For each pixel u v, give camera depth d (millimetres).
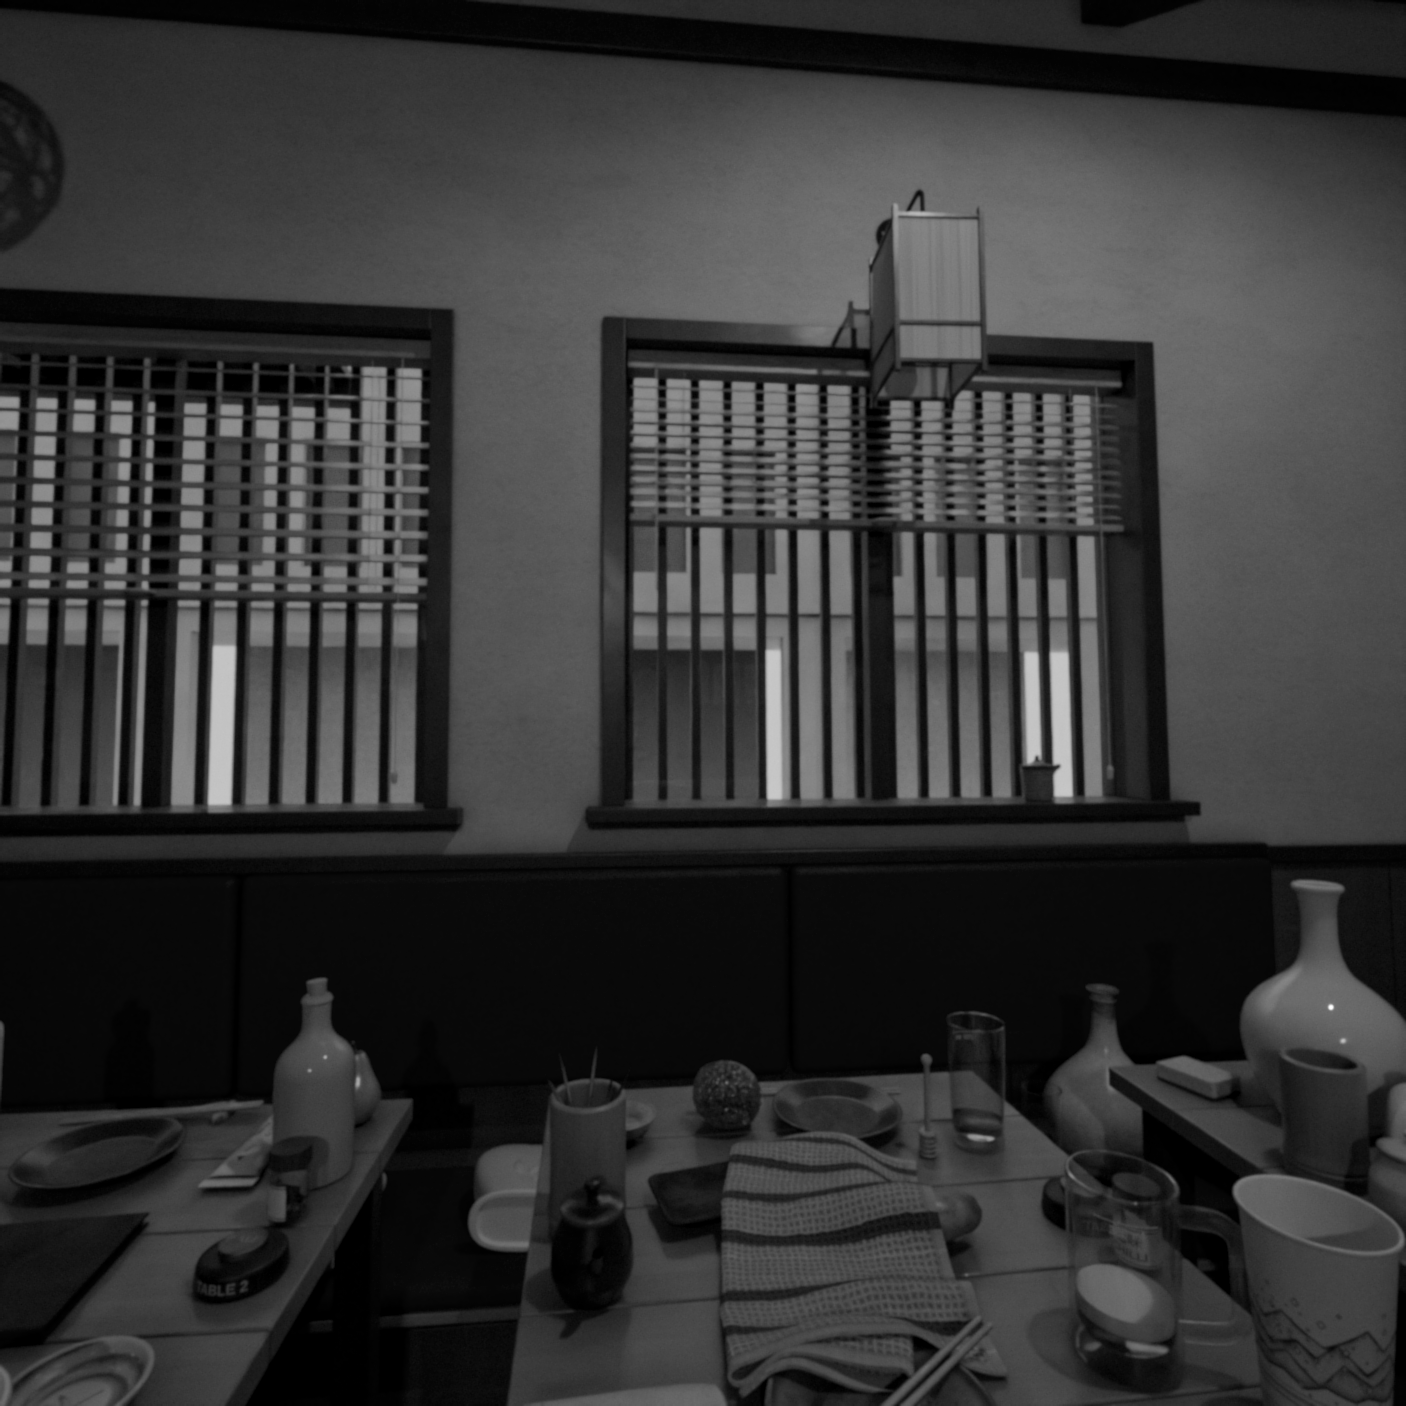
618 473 1605
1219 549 1731
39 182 1541
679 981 1519
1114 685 1797
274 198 1582
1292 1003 971
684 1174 835
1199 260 1766
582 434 1613
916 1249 708
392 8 1606
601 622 1595
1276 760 1715
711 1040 1518
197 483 1599
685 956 1523
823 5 1716
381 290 1592
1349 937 1708
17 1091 1400
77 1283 675
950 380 1600
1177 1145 1065
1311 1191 562
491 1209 1140
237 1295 669
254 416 1619
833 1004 1544
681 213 1659
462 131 1626
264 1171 875
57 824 1423
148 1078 1422
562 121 1647
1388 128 1830
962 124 1731
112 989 1424
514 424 1601
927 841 1632
